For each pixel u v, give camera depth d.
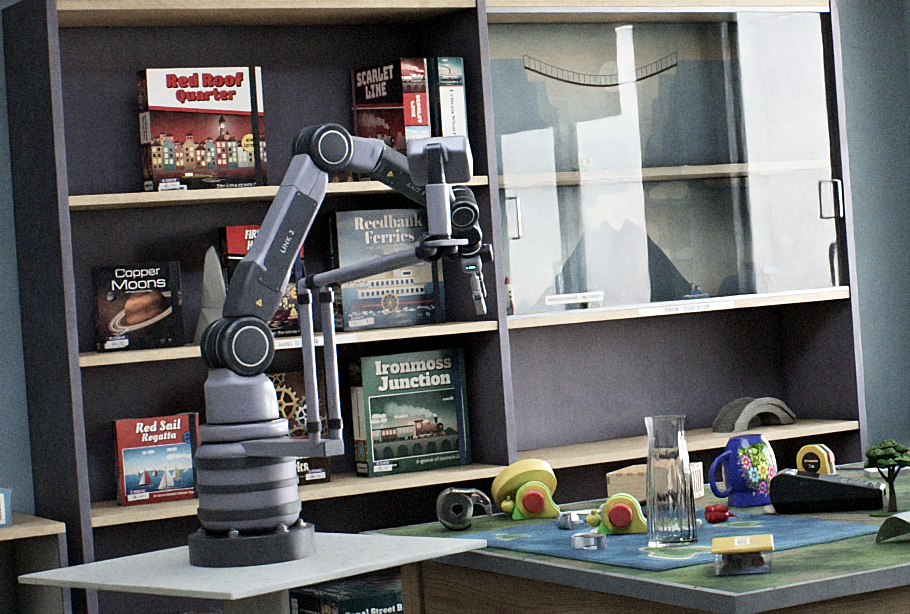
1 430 5.251
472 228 3.884
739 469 4.039
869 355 6.680
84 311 5.363
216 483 3.537
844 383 6.241
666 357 6.270
